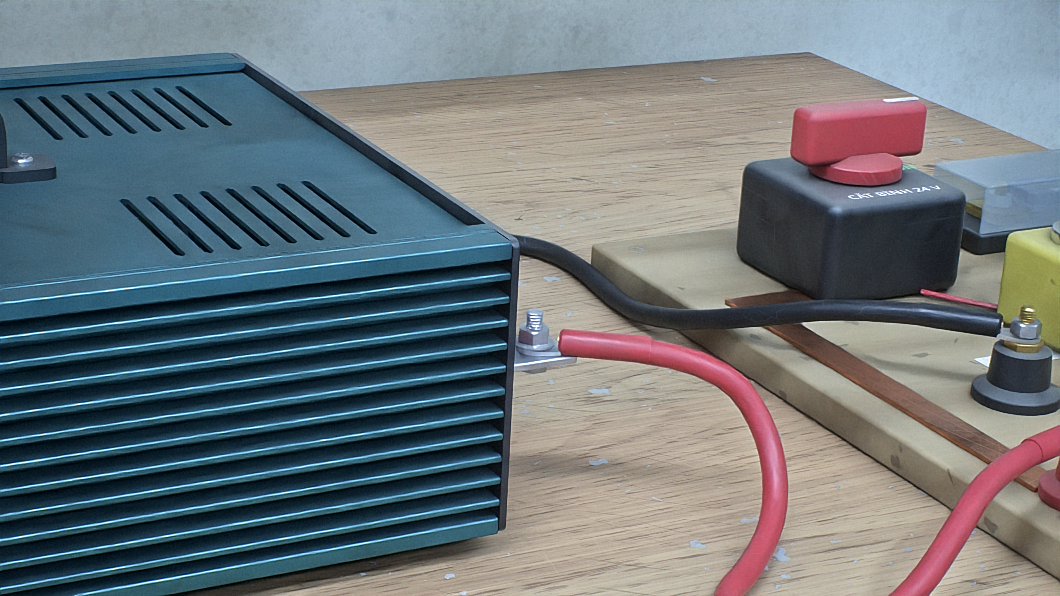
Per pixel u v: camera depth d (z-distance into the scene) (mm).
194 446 636
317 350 634
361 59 1252
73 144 743
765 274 922
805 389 811
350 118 1182
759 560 680
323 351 635
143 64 838
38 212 670
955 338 859
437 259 643
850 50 1417
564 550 697
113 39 1177
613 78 1298
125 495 620
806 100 1271
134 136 756
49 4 1154
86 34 1169
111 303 598
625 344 710
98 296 595
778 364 826
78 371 605
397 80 1267
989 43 1471
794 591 678
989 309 894
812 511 734
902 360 833
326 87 1247
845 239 873
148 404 625
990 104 1489
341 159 742
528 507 726
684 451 777
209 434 626
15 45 1152
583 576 680
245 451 634
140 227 661
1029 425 777
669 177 1105
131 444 616
